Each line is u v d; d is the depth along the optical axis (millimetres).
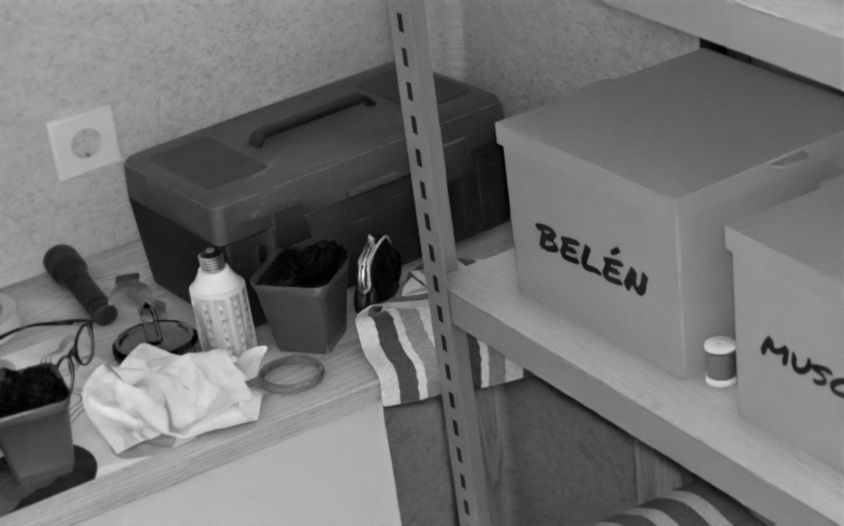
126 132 2293
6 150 2213
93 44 2221
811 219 1545
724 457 1591
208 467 1918
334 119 2195
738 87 1804
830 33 1274
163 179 2100
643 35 2154
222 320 2031
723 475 1602
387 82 2276
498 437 2762
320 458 2026
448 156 2184
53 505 1841
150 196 2136
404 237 2202
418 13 1792
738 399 1638
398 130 2149
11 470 1867
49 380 1842
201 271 2024
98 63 2235
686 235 1632
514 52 2401
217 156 2130
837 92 1909
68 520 1849
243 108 2370
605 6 2194
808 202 1573
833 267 1469
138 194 2160
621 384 1709
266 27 2342
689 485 2210
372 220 2161
